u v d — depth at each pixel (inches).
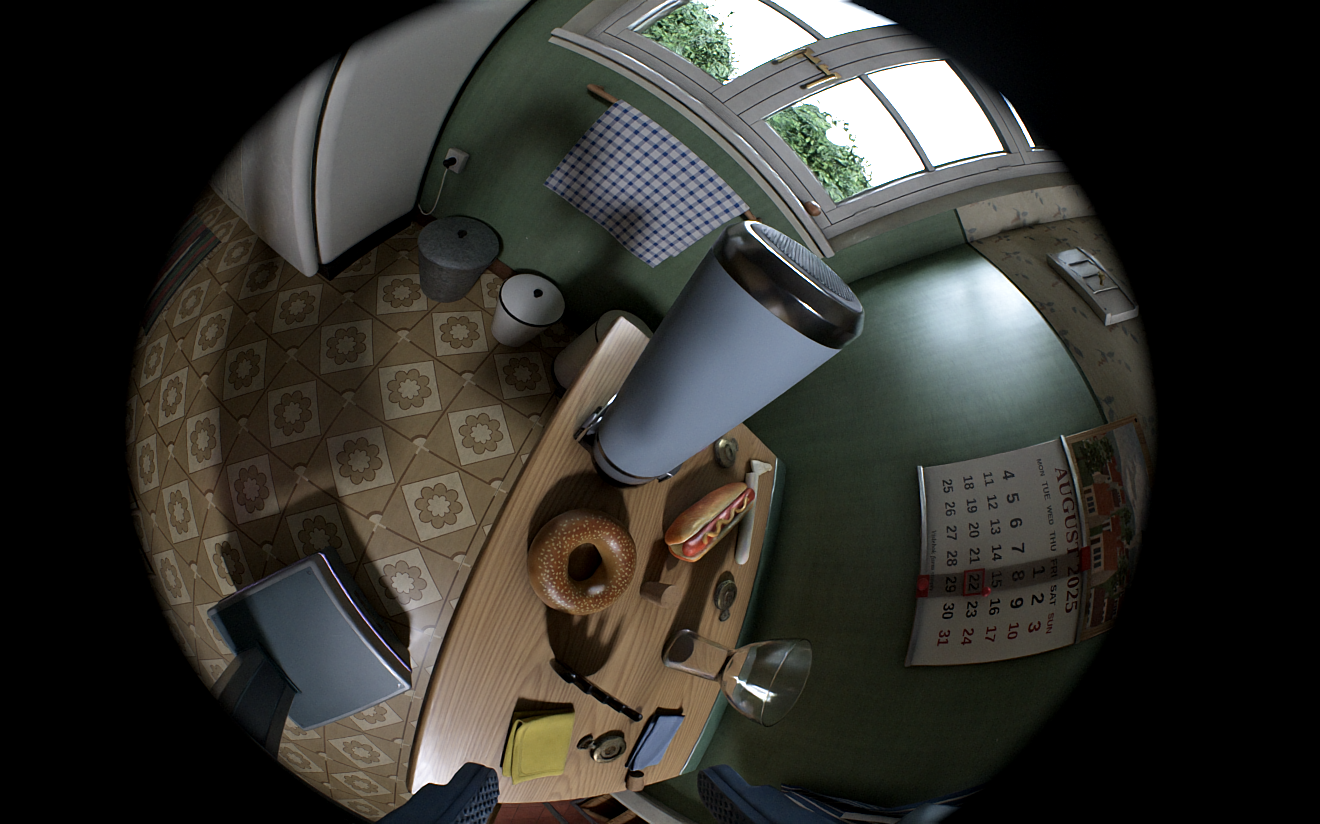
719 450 16.11
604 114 15.90
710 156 20.33
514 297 33.79
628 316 38.57
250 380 16.16
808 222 22.82
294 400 21.09
